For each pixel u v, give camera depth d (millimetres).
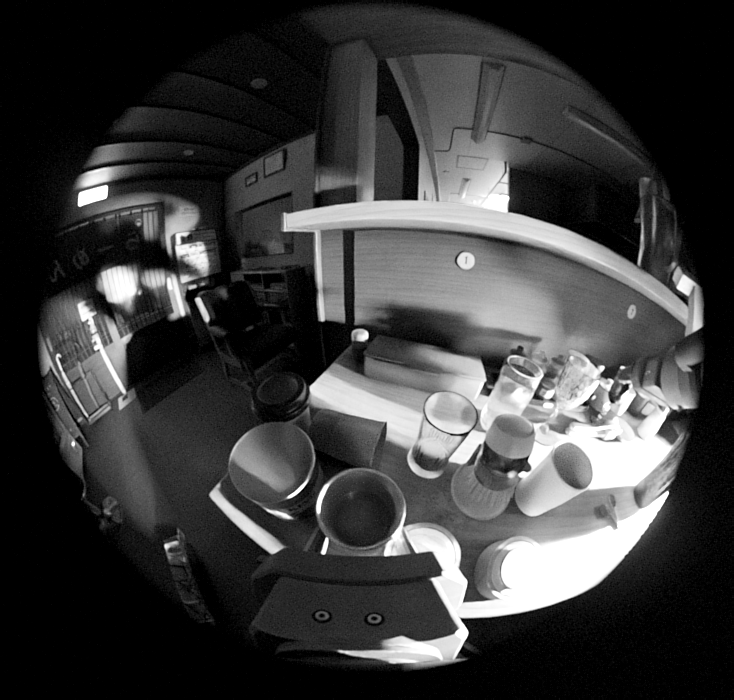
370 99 295
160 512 343
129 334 1071
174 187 1093
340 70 203
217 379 1526
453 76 456
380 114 906
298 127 1039
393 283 468
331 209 316
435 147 1663
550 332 351
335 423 230
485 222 235
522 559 67
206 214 1700
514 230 220
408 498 189
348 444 208
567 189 1326
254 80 331
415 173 1106
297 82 472
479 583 68
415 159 1049
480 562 92
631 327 211
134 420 775
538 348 380
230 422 1118
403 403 352
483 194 3043
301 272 1814
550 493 107
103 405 660
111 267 676
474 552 110
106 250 555
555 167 1079
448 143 1500
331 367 452
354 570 50
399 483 210
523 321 375
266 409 194
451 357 387
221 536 425
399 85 416
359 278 496
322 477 177
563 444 140
